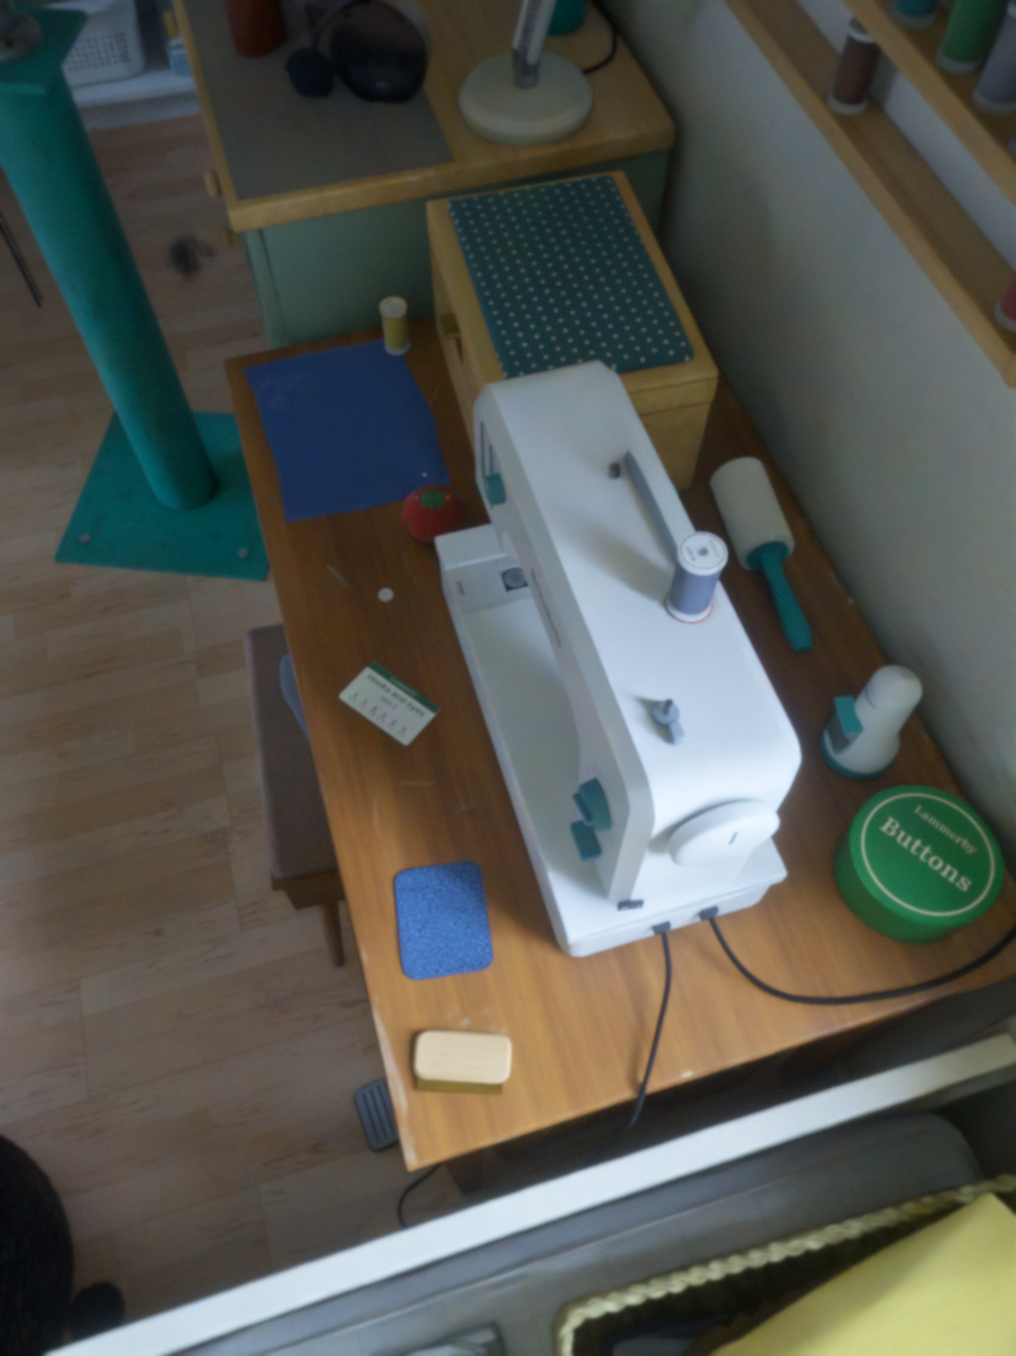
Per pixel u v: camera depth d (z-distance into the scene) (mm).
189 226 2446
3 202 2491
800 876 869
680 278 1273
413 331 1202
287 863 1183
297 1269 773
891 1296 692
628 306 966
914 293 832
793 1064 1399
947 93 661
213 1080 1491
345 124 1132
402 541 1049
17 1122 1466
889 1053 1256
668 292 993
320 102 1152
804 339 1018
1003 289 700
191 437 1882
